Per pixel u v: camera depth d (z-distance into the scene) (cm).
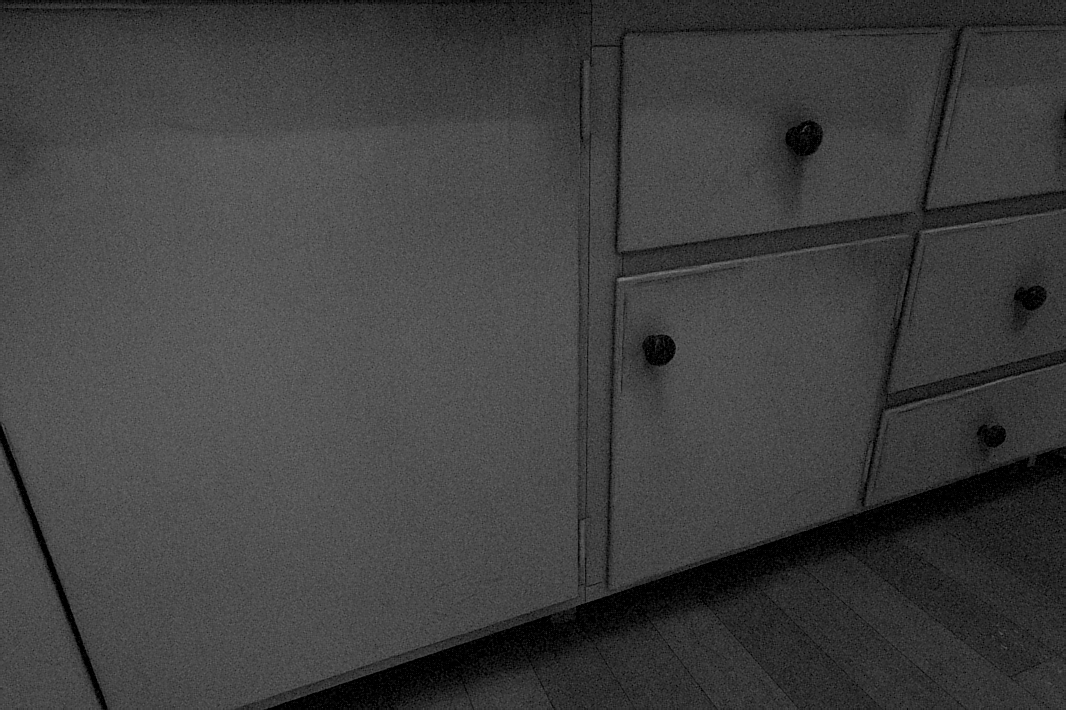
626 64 57.1
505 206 57.5
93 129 44.9
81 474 52.4
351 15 48.1
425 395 61.1
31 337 47.8
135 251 48.3
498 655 83.9
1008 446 100.1
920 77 69.3
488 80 53.2
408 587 68.1
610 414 71.1
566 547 74.2
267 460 57.6
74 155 45.0
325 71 48.7
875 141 70.1
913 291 80.4
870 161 70.8
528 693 78.9
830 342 78.2
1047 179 82.2
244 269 51.5
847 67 65.5
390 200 53.7
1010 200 82.5
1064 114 79.1
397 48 50.0
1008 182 79.8
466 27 51.2
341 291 54.8
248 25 46.0
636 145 60.1
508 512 69.4
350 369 57.5
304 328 54.8
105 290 48.5
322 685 69.6
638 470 74.1
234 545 59.3
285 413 56.8
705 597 91.9
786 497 85.3
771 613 89.0
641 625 87.7
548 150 57.2
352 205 52.8
